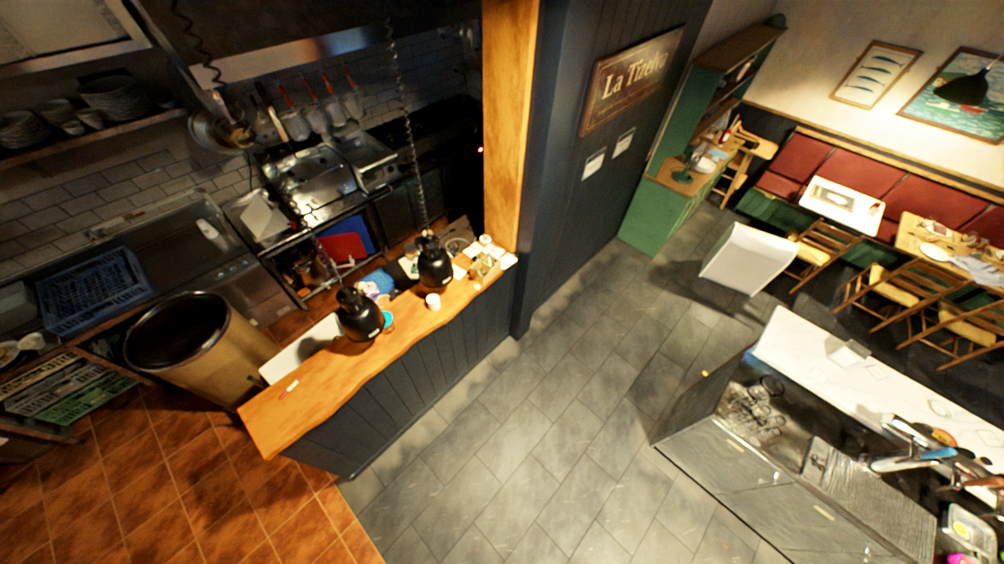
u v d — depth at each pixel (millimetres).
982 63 2689
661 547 2154
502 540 2152
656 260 3733
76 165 2055
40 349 1945
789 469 1655
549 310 3272
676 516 2260
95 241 2294
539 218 1863
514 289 2486
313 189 2697
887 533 1483
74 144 1816
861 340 3170
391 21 1939
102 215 2268
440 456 2445
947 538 1493
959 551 1464
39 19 1488
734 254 3237
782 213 3917
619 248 3831
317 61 2682
